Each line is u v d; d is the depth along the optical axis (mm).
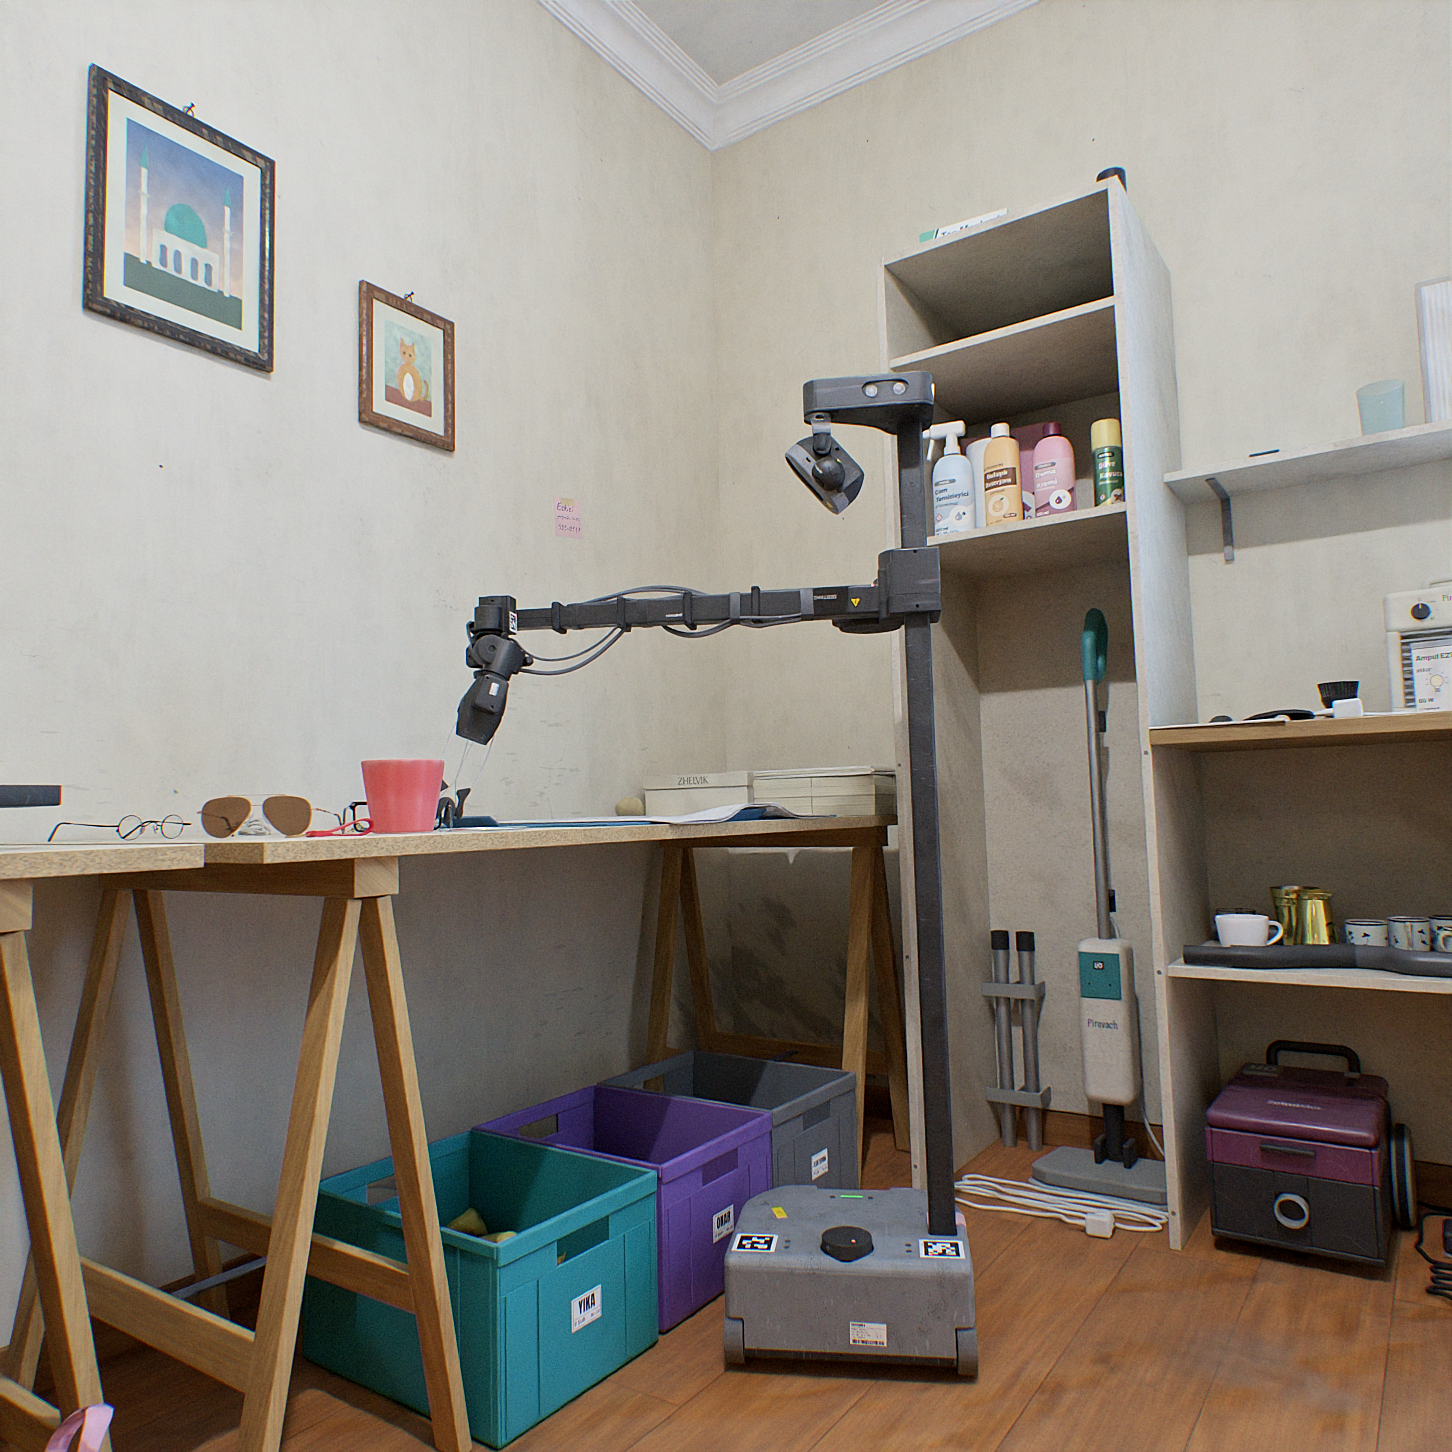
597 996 2451
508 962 2230
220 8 1830
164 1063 1553
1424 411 2007
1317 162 2194
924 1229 1530
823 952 2750
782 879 2832
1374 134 2138
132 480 1650
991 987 2397
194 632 1716
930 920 1545
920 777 1564
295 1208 1125
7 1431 1036
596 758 2505
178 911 1663
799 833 2374
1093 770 2208
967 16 2631
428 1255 1256
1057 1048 2381
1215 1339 1510
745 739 2924
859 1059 2176
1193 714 2219
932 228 2685
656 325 2824
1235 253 2275
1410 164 2100
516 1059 2230
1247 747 2052
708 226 3069
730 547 2988
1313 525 2162
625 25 2688
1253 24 2279
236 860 1089
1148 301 2129
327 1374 1479
